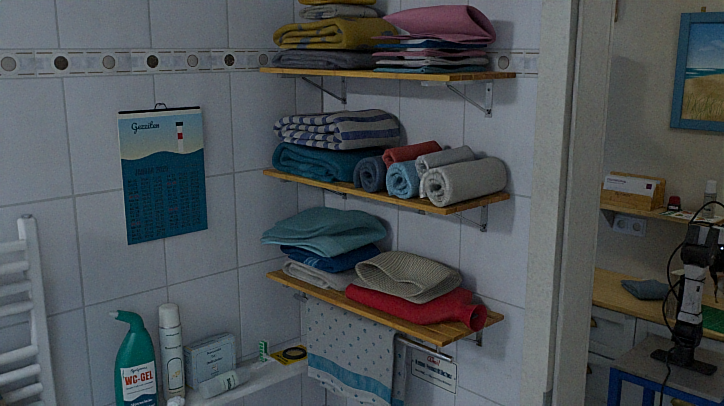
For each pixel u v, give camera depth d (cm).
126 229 158.4
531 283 149.9
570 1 133.4
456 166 140.9
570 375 155.4
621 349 281.1
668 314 265.3
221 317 181.6
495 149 153.4
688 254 228.2
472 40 140.9
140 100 156.6
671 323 262.9
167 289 169.3
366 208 186.9
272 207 187.3
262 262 188.0
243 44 172.8
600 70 142.6
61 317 152.3
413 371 182.8
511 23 145.5
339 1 159.0
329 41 156.9
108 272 158.1
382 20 165.0
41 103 142.1
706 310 272.4
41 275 141.3
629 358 238.9
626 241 313.6
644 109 298.4
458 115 159.4
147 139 158.4
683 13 278.7
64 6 142.2
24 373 141.1
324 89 180.7
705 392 215.6
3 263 142.1
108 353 161.3
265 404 196.9
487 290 161.1
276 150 177.8
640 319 272.3
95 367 159.6
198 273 174.6
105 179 154.0
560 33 136.0
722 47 271.0
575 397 158.9
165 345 163.9
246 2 171.4
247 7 171.9
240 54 172.7
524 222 150.8
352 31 154.1
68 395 156.3
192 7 161.7
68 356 154.8
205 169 171.1
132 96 155.2
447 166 139.9
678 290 261.1
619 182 301.0
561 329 149.3
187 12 161.1
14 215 142.1
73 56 145.0
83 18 145.2
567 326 150.7
